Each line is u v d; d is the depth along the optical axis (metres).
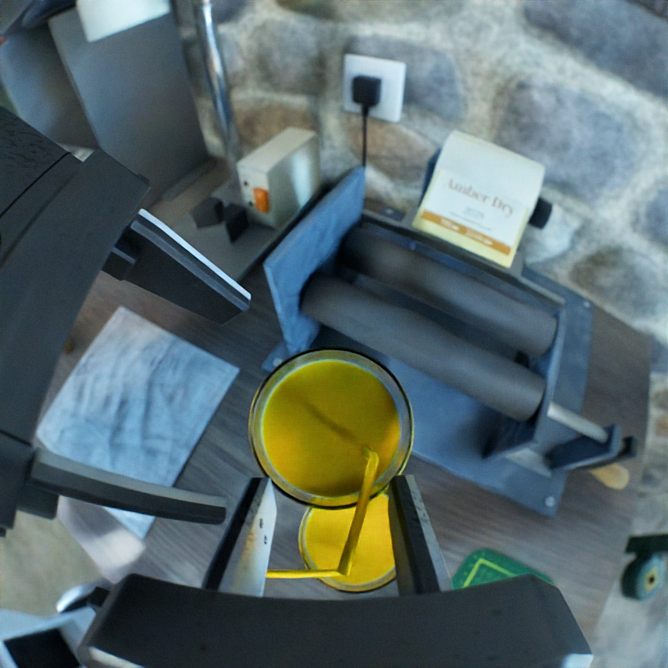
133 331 0.406
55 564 0.828
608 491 0.283
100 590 0.054
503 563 0.257
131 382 0.366
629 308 0.397
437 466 0.319
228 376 0.372
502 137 0.338
